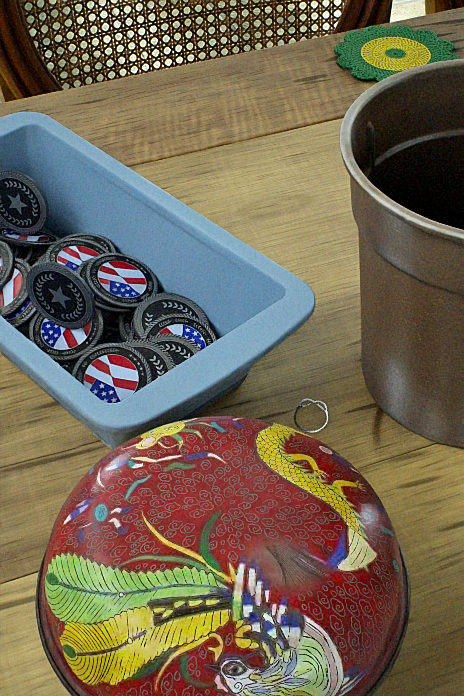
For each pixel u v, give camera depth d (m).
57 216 0.739
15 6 1.064
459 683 0.509
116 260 0.679
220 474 0.461
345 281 0.717
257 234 0.753
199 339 0.638
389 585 0.446
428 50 0.923
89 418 0.539
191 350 0.630
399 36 0.941
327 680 0.421
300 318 0.589
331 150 0.825
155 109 0.867
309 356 0.667
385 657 0.451
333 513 0.451
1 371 0.660
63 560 0.448
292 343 0.675
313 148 0.827
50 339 0.650
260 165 0.812
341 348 0.671
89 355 0.621
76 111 0.866
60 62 2.483
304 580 0.428
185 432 0.486
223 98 0.878
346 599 0.429
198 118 0.857
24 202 0.710
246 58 0.923
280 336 0.579
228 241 0.636
